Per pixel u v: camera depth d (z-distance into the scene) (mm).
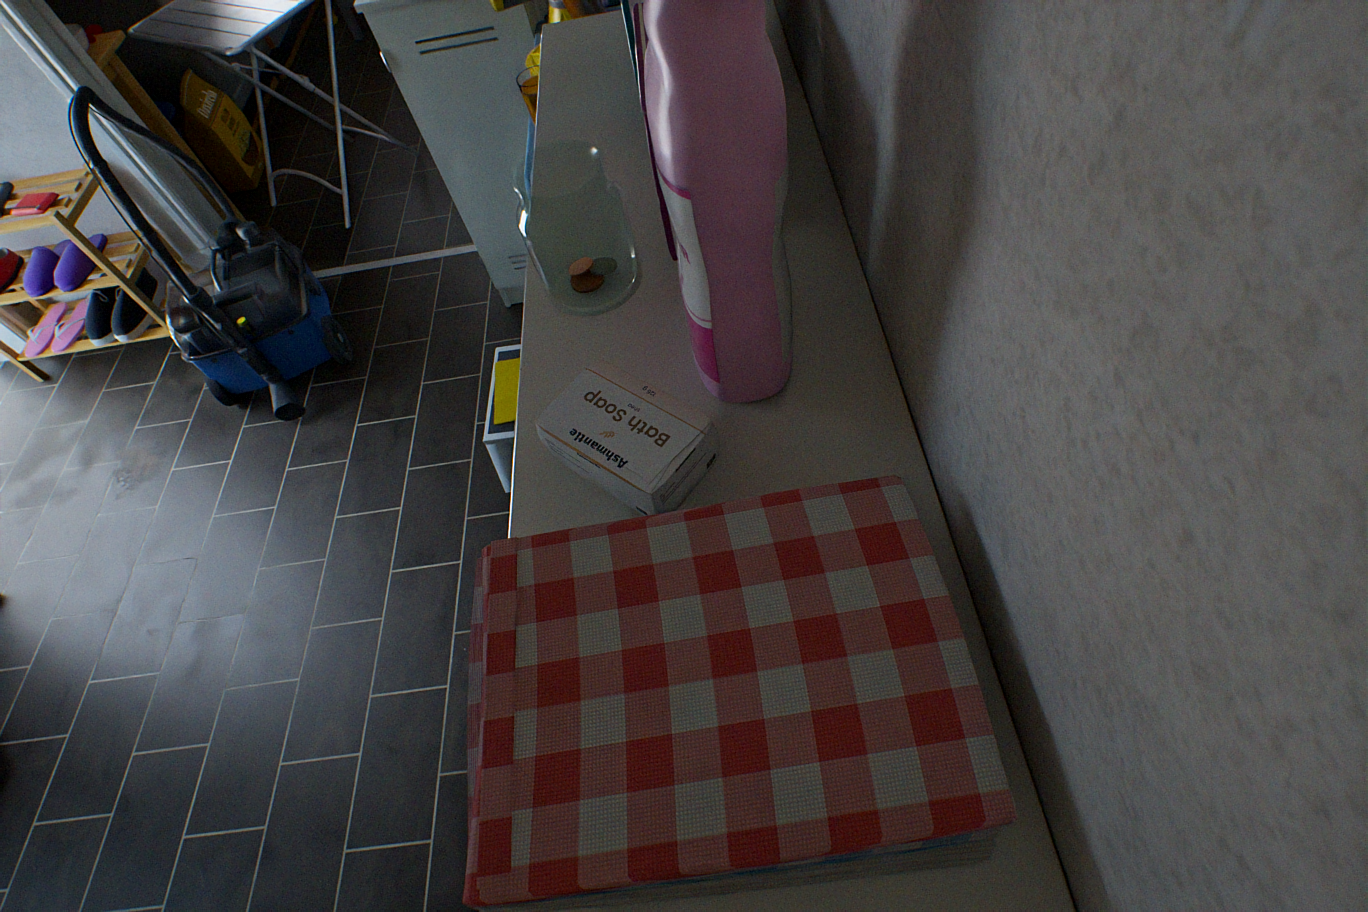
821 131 597
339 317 2610
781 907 303
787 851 278
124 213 2431
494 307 2530
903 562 337
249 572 2039
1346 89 120
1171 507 187
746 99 301
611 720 313
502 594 354
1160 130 169
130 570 2097
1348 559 134
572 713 317
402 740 1712
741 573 344
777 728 303
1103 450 217
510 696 324
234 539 2111
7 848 1690
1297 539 146
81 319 2574
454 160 2031
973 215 292
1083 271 213
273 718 1785
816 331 482
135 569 2097
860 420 437
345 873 1565
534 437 463
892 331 456
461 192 2116
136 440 2394
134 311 2491
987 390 306
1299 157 132
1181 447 179
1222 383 161
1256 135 141
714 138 304
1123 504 210
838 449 427
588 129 656
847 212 540
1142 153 177
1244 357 153
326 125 3144
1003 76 247
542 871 284
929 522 393
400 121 3334
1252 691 166
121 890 1605
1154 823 220
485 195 2132
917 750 291
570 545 365
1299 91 130
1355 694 137
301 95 3604
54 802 1738
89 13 2853
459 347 2440
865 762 291
